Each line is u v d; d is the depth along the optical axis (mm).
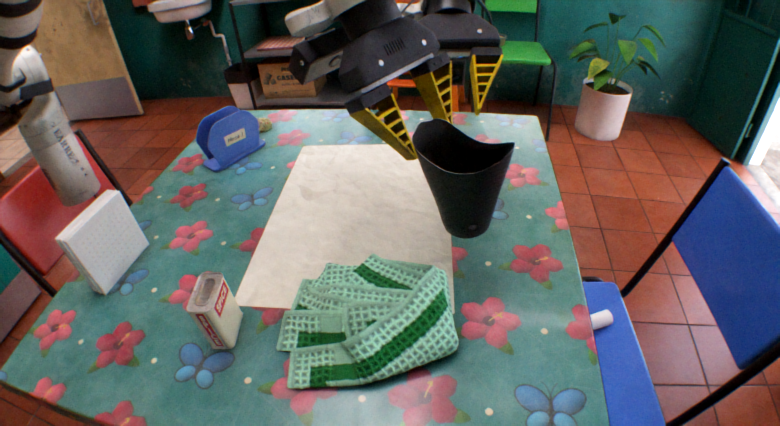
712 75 2106
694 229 673
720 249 600
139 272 578
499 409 403
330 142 841
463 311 502
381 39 369
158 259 598
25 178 711
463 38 470
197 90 3034
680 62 2240
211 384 436
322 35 434
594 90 1985
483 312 499
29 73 561
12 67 502
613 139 2247
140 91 3116
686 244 689
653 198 1822
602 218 1731
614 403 659
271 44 2382
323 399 422
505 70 2545
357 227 632
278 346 468
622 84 2199
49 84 601
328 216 656
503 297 515
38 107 611
